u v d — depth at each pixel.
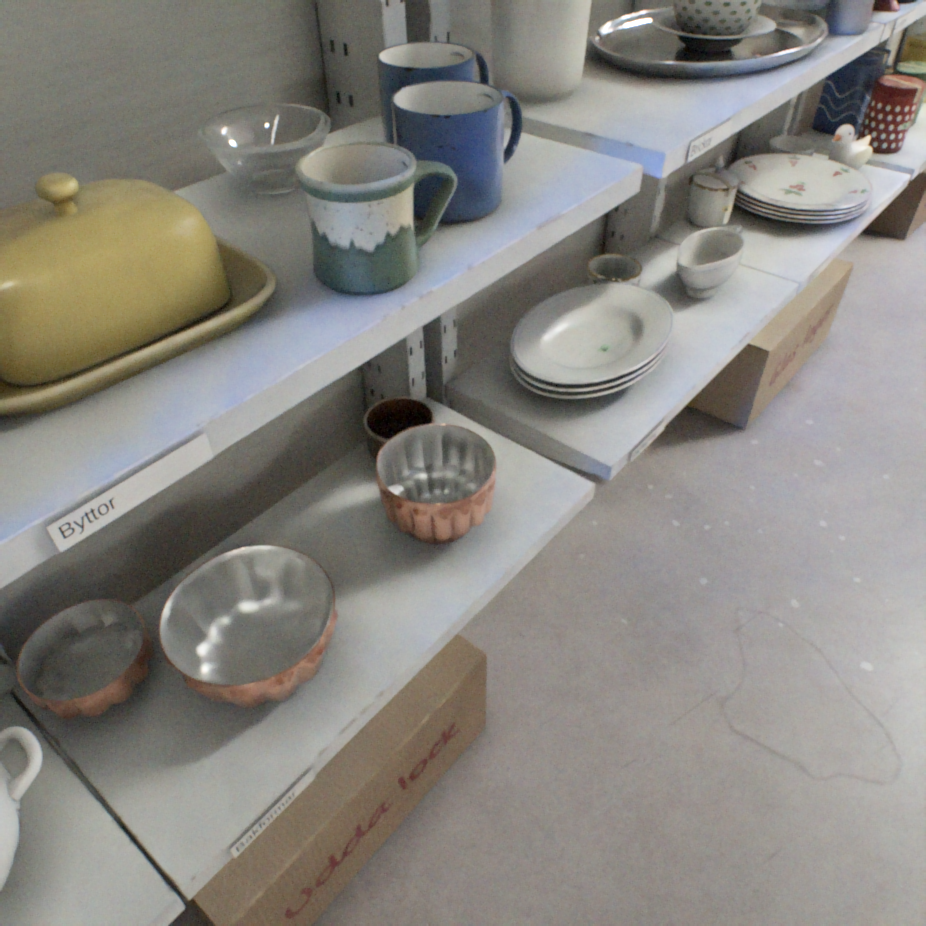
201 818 0.634
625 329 1.124
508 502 0.904
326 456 1.105
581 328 1.130
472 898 0.886
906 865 0.907
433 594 0.804
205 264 0.455
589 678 1.100
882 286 1.921
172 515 0.924
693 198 1.425
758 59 0.832
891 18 1.038
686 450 1.466
